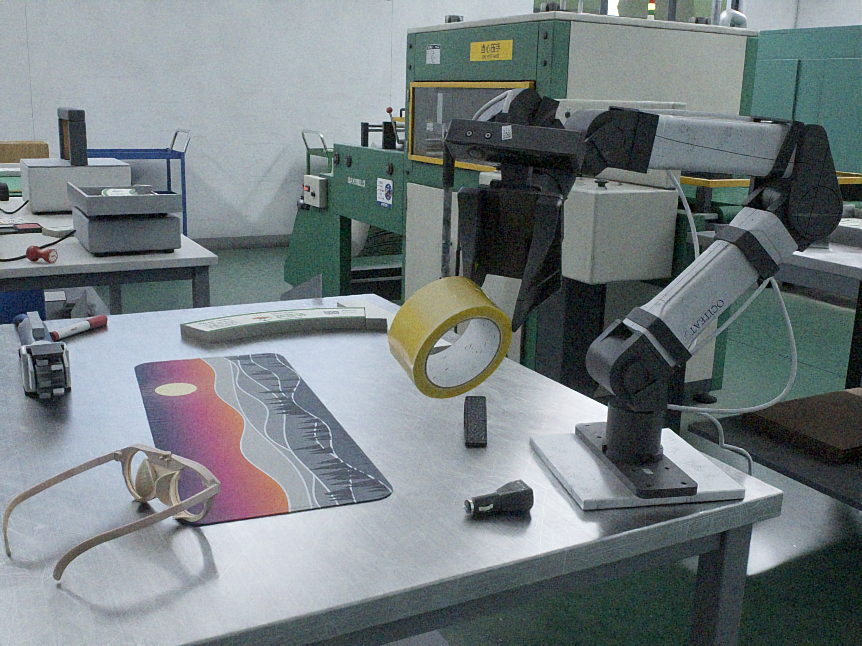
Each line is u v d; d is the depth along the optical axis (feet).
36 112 20.745
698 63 11.033
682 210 8.692
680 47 10.845
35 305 12.586
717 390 13.134
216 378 4.336
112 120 21.572
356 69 24.211
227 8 22.262
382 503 3.070
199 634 2.294
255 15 22.625
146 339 4.991
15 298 12.441
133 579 2.542
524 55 10.478
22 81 20.463
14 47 20.231
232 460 3.378
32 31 20.332
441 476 3.304
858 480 7.619
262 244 24.040
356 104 24.433
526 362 11.012
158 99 21.968
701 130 3.063
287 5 22.950
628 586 7.728
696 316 3.229
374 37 24.251
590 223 8.048
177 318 5.471
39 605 2.397
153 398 4.028
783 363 14.621
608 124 2.921
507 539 2.844
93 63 21.091
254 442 3.558
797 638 7.023
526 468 3.398
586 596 7.553
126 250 7.789
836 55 18.417
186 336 5.074
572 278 8.364
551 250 2.775
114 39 21.191
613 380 3.177
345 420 3.843
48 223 9.561
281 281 19.824
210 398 4.052
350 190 15.354
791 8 31.253
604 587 7.702
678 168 3.092
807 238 3.183
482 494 3.163
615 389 3.187
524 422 3.883
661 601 7.506
